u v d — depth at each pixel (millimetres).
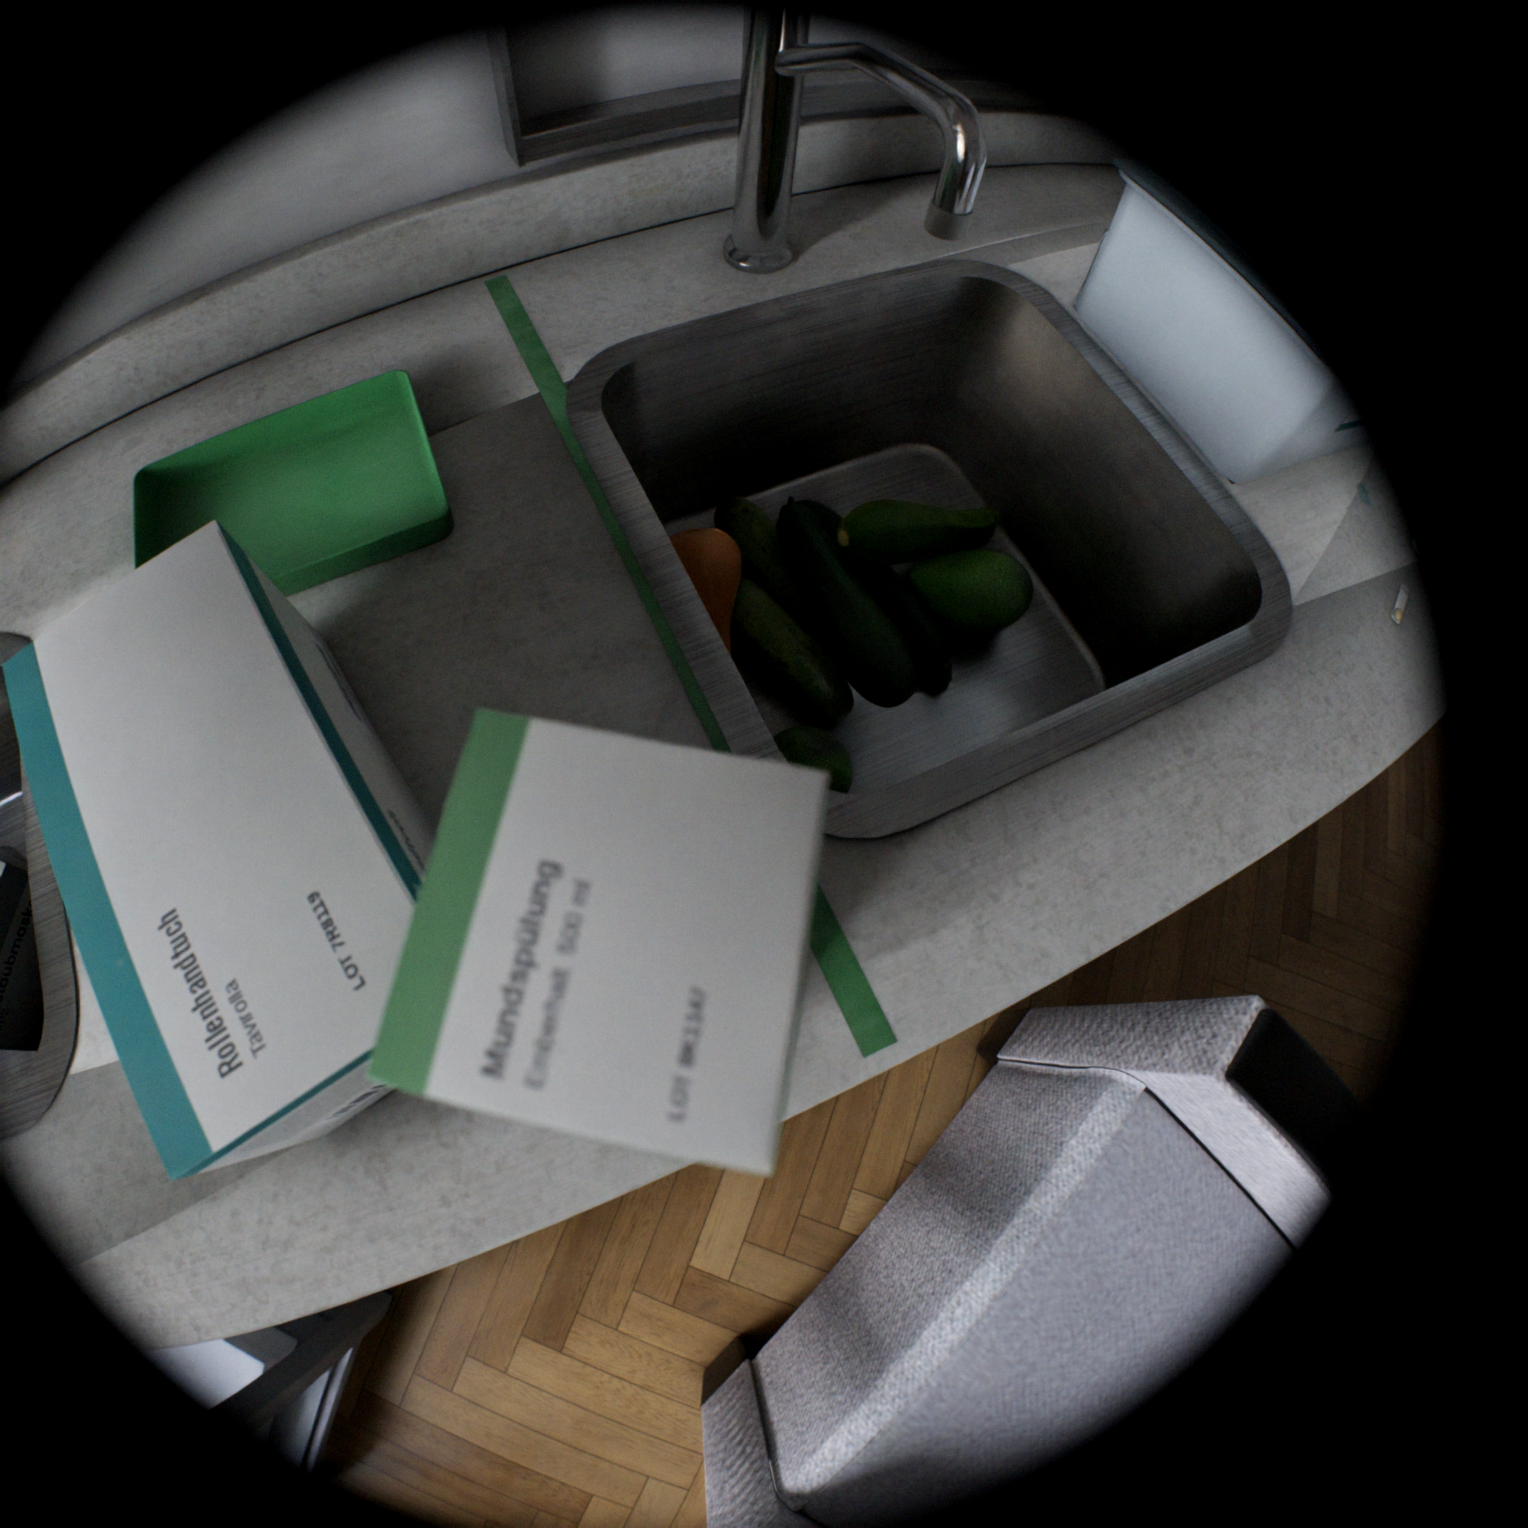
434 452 433
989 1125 888
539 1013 121
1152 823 346
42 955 328
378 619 392
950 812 350
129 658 261
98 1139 299
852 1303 808
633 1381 982
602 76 404
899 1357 639
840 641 494
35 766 246
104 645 264
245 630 264
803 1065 311
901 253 499
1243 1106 567
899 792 352
